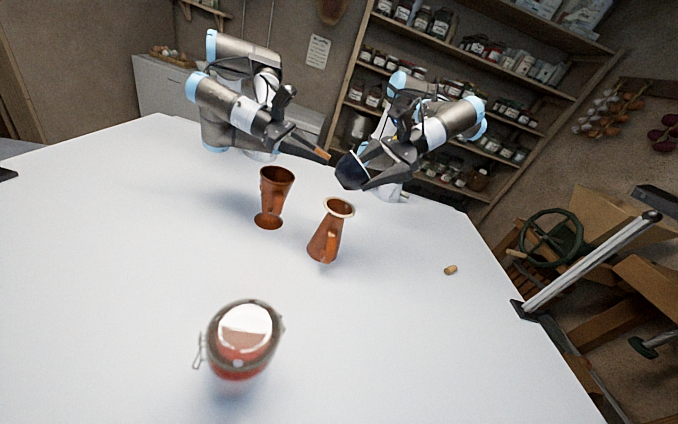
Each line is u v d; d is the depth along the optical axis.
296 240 0.626
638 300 1.116
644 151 1.340
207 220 0.583
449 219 1.024
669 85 1.292
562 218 1.661
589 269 0.569
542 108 2.099
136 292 0.405
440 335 0.533
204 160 0.785
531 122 1.871
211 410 0.319
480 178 2.251
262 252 0.559
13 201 0.463
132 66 1.690
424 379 0.444
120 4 1.480
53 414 0.275
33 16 1.109
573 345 1.299
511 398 0.469
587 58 1.758
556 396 0.504
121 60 1.597
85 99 1.445
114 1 1.441
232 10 1.884
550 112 2.000
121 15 1.507
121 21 1.519
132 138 0.754
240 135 0.543
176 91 1.677
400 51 1.969
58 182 0.532
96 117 1.544
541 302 0.650
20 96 1.164
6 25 1.034
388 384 0.417
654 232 1.022
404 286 0.619
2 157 0.948
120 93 1.661
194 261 0.485
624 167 1.402
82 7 1.289
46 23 1.162
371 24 1.882
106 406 0.292
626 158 1.402
